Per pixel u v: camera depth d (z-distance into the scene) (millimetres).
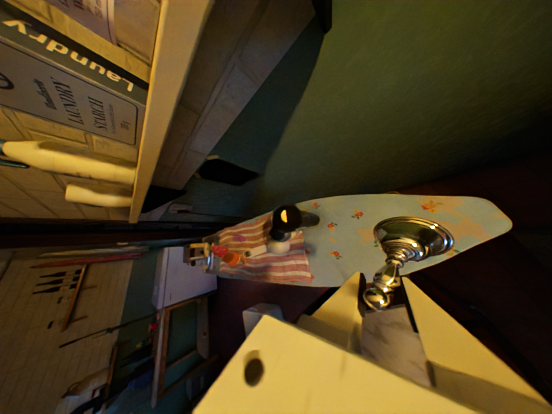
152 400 1497
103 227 2163
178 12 75
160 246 2372
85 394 1512
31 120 225
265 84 221
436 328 51
